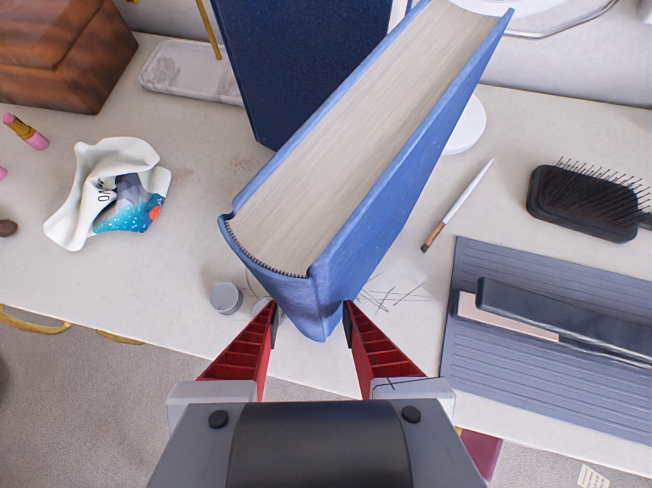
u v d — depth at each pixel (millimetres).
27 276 344
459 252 342
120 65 455
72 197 324
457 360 300
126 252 353
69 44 376
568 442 275
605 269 335
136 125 424
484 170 378
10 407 978
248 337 165
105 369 1016
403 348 308
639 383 289
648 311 314
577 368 294
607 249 343
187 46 471
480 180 381
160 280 339
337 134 119
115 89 451
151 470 908
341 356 306
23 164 403
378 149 116
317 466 72
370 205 105
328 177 111
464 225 358
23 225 368
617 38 367
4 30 351
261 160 398
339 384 296
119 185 336
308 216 106
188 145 410
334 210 106
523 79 438
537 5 272
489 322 300
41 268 347
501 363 298
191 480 78
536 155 393
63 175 395
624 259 339
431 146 157
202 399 112
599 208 346
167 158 402
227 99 423
